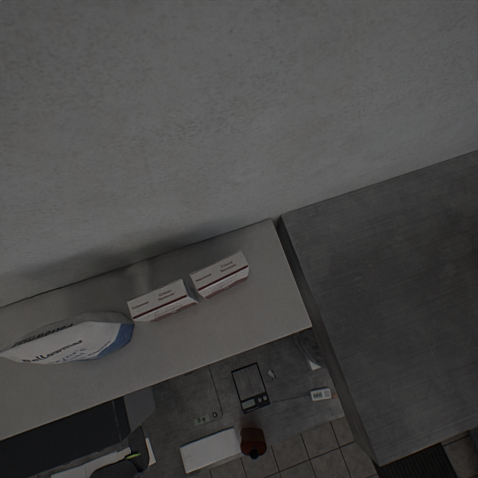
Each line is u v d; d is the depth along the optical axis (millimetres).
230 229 626
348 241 628
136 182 348
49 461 883
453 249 623
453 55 324
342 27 241
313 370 1316
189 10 189
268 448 2036
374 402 550
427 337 579
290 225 637
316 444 2042
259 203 542
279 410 1276
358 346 575
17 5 158
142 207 409
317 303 595
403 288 603
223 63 235
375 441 534
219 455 1226
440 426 540
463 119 496
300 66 265
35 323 587
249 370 1296
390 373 562
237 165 389
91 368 566
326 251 623
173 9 185
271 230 634
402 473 1992
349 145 444
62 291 603
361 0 223
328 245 626
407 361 568
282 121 332
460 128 528
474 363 566
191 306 592
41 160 266
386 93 349
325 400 1285
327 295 599
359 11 232
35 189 300
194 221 519
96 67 203
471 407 547
